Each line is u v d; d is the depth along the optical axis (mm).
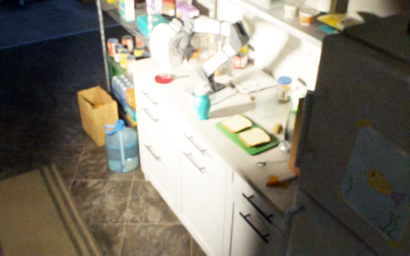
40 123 3723
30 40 5080
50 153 3395
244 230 2038
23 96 4075
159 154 2695
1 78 4348
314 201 1293
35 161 3316
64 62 4638
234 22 2088
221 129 2065
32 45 4972
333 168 1170
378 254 1137
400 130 952
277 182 1766
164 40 2460
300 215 1361
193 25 2152
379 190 1052
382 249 1101
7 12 5788
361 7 1863
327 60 1077
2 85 4236
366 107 1014
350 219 1171
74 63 4622
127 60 3184
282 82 2225
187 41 2238
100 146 3472
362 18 1875
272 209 1760
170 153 2534
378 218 1081
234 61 2549
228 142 2001
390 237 1065
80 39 5114
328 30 1810
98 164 3293
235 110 2218
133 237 2728
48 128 3664
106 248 2657
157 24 2714
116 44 3389
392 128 968
